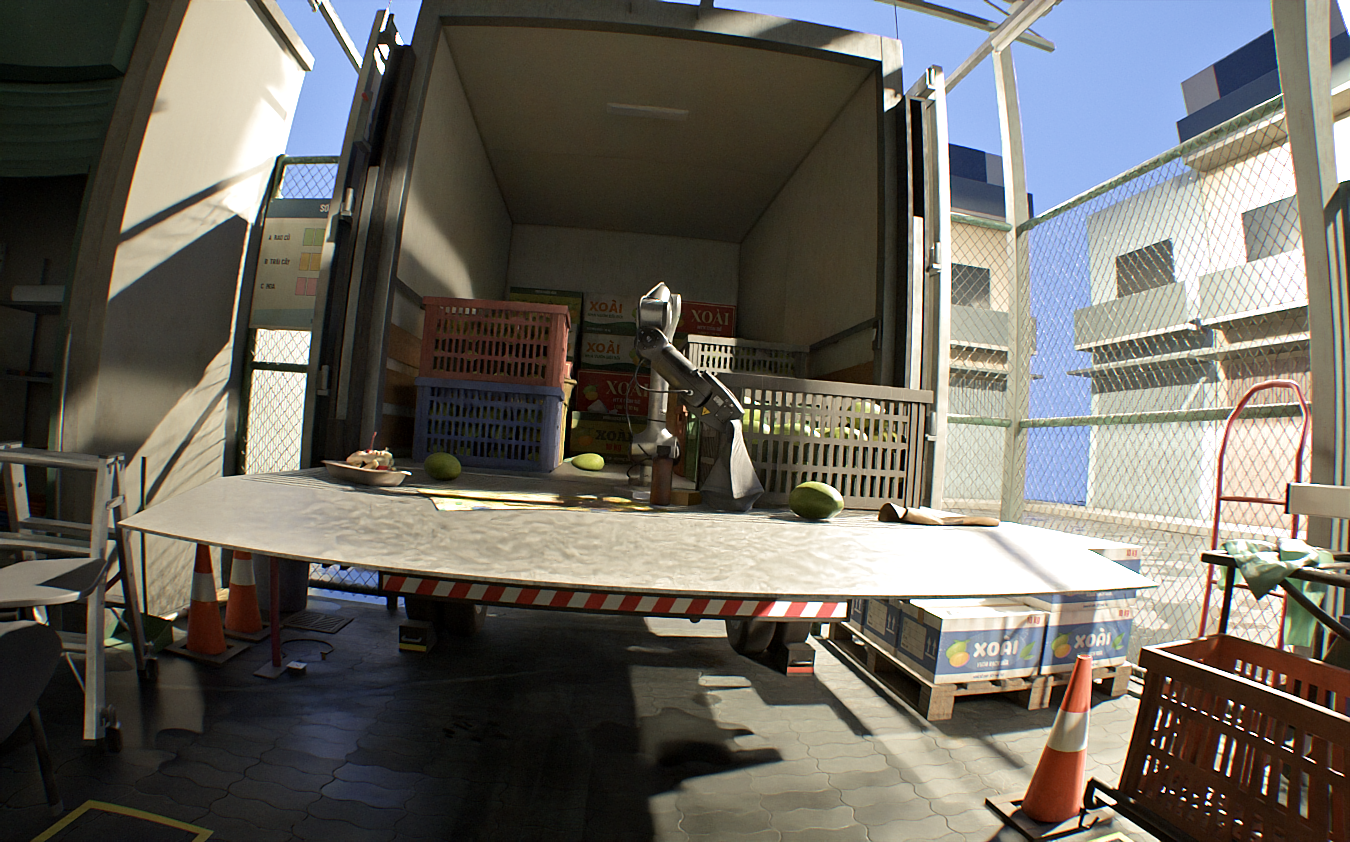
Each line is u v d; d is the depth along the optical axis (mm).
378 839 1336
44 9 1976
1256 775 607
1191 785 702
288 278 3367
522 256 5286
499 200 4575
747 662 3100
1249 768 761
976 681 2435
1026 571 1096
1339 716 527
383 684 2362
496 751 1948
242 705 1891
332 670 2406
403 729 2000
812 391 1663
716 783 1863
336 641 2762
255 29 2803
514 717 2238
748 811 1695
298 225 3382
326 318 2241
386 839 1344
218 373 3118
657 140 3643
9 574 793
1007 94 3885
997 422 3788
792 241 3895
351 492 1253
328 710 2028
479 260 4101
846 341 2911
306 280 3377
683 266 5406
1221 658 875
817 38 2447
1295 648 1643
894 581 1025
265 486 1202
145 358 2420
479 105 3276
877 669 2934
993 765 1934
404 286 2496
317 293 2224
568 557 1026
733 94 3057
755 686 2765
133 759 1328
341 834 1315
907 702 2562
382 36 2177
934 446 2415
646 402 4586
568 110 3324
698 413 1517
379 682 2375
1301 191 1707
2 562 2616
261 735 1720
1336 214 1636
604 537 1145
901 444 1693
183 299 2695
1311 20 1666
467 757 1877
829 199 3244
